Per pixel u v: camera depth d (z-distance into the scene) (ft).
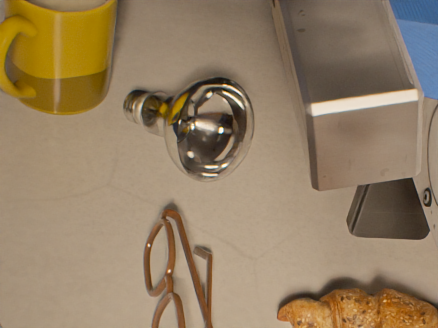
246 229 2.295
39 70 2.303
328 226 2.369
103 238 2.168
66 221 2.178
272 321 2.116
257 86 2.697
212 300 2.117
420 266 2.347
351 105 0.640
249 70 2.741
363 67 0.661
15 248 2.089
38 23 2.206
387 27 0.690
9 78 2.390
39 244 2.112
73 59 2.290
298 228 2.339
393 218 1.134
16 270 2.048
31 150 2.310
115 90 2.539
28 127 2.363
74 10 2.459
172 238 2.037
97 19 2.246
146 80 2.599
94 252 2.133
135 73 2.609
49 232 2.143
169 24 2.805
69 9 2.458
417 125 0.661
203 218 2.287
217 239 2.250
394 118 0.652
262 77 2.732
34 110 2.411
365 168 0.683
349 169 0.681
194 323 2.061
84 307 2.022
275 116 2.623
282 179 2.450
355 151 0.669
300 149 2.550
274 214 2.354
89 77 2.359
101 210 2.227
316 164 0.673
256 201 2.371
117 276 2.101
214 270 2.180
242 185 2.399
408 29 0.724
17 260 2.067
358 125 0.652
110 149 2.377
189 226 2.258
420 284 2.304
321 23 0.698
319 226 2.362
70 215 2.193
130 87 2.563
